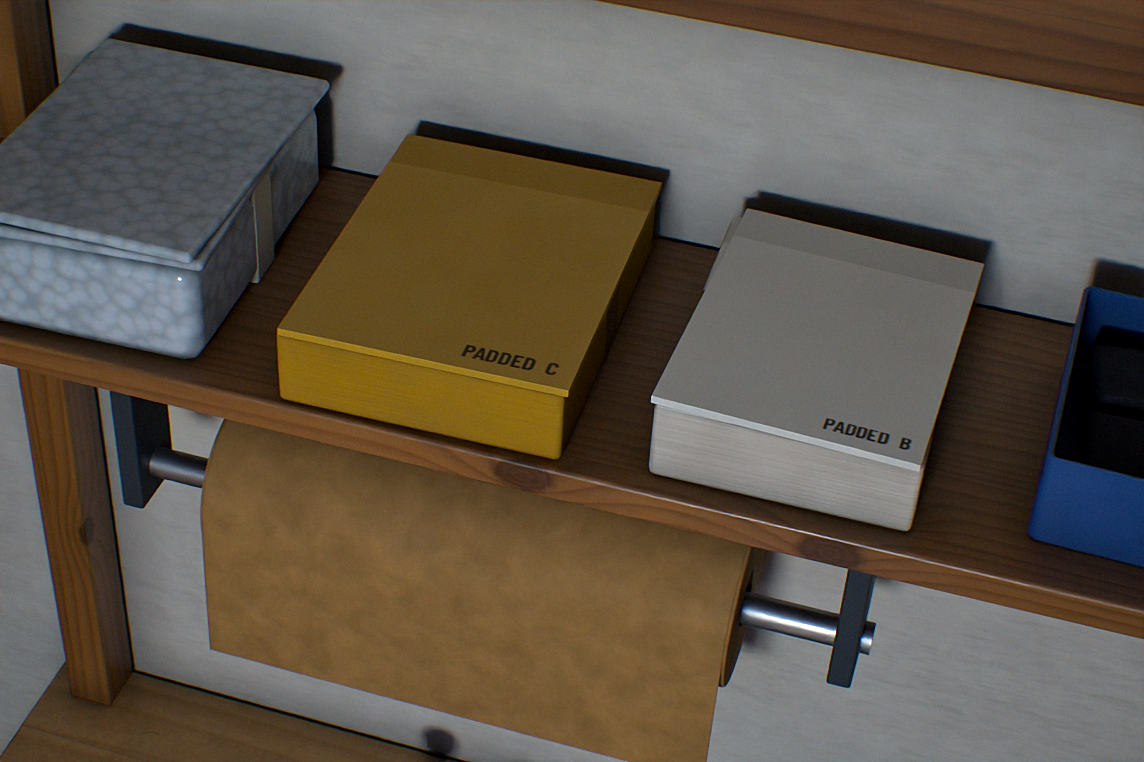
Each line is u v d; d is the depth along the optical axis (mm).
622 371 1156
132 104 1205
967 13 1096
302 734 1667
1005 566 1039
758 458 1053
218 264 1133
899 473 1031
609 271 1141
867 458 1026
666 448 1068
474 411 1083
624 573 1212
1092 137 1139
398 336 1083
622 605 1215
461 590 1243
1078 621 1034
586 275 1137
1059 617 1037
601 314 1107
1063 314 1218
